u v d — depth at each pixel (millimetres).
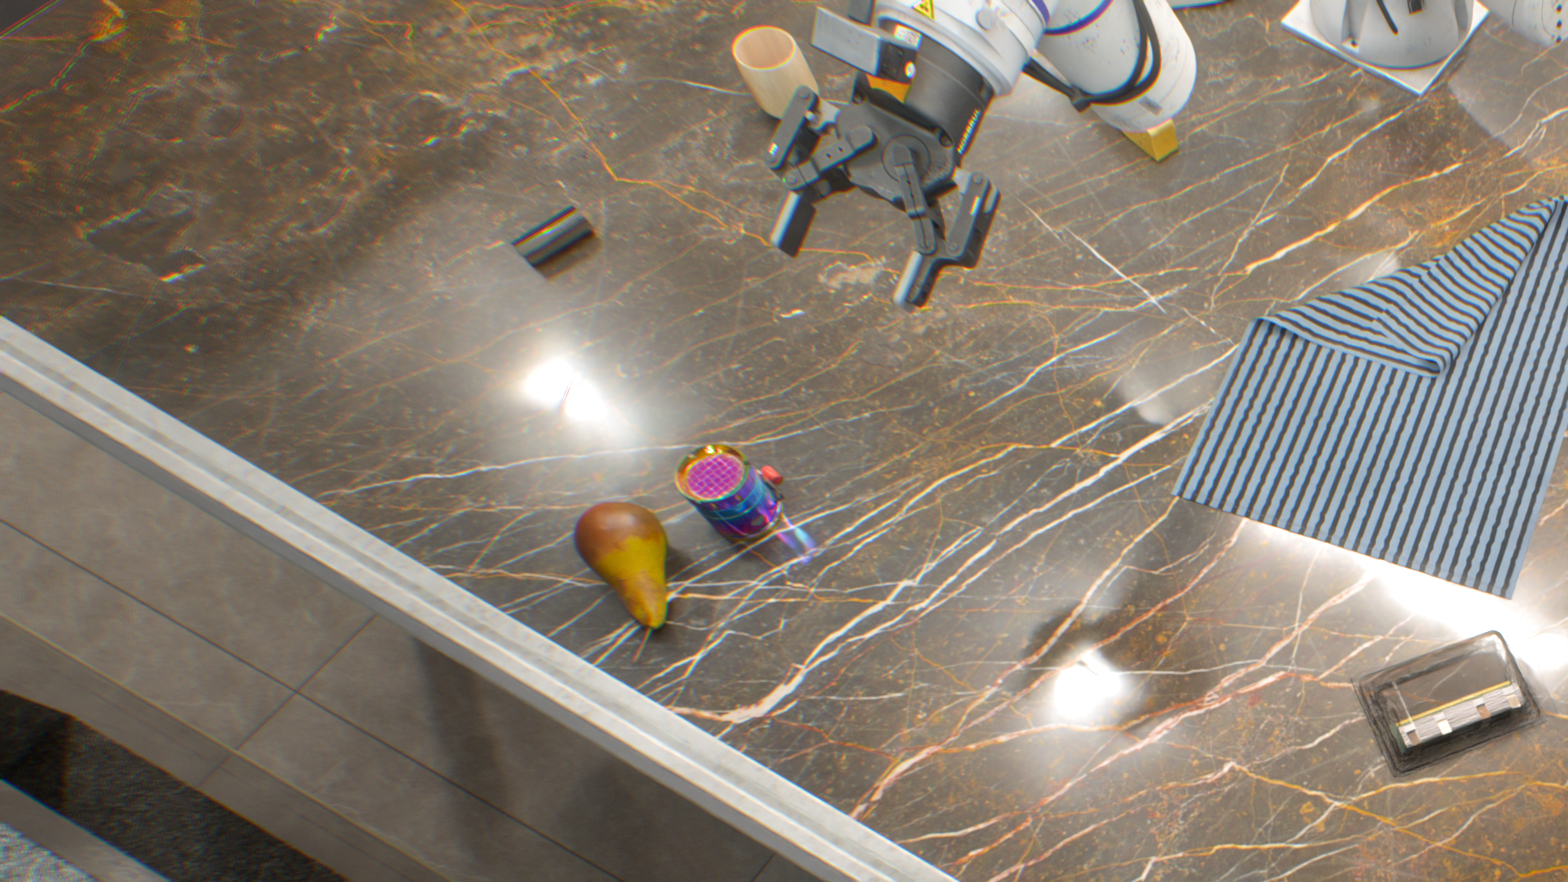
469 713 1894
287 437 1108
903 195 781
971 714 1086
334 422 1118
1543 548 1212
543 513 1109
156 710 1817
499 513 1104
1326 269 1305
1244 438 1218
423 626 487
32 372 507
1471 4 1414
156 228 1168
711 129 1281
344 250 1182
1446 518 1211
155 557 1926
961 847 1043
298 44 1262
